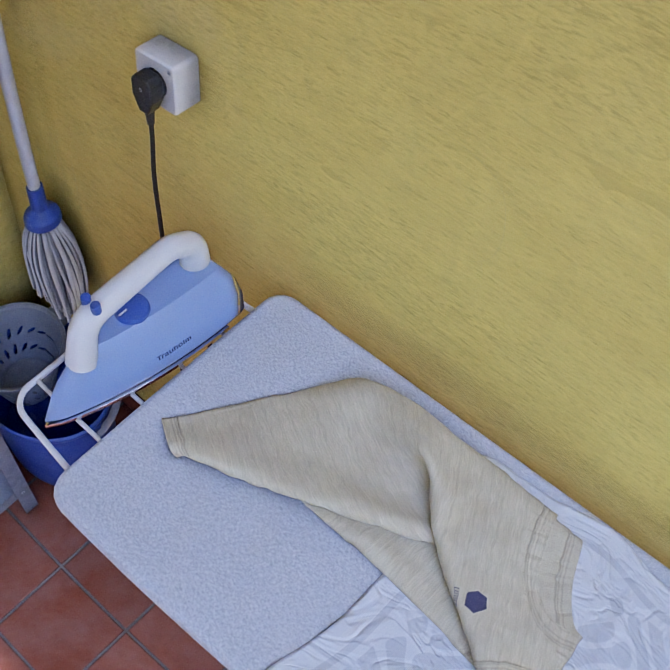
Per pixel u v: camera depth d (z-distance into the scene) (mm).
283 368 992
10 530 1741
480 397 999
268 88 907
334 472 900
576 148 685
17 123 1268
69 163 1377
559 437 943
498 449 949
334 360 1003
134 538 854
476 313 909
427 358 1024
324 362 1001
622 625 828
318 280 1079
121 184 1290
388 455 917
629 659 808
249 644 799
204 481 900
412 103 780
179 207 1208
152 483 893
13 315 1749
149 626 1649
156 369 980
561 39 626
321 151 915
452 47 705
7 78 1195
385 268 969
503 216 793
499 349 920
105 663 1592
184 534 862
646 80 597
